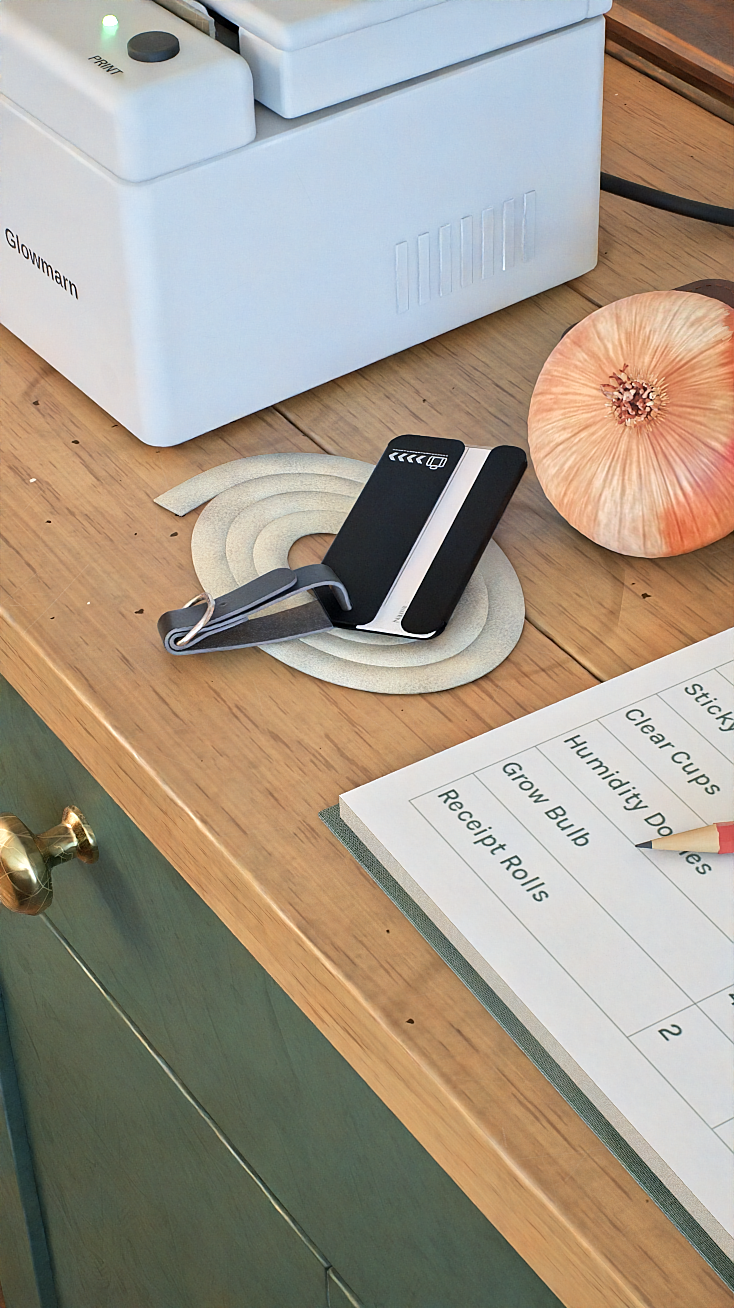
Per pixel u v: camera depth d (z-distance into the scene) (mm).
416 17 725
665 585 701
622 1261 521
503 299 808
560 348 703
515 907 590
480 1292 642
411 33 727
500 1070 563
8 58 729
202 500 738
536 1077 561
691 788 621
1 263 791
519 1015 571
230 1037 735
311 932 599
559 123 782
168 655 683
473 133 762
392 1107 590
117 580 711
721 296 804
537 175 788
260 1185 768
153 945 765
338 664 675
